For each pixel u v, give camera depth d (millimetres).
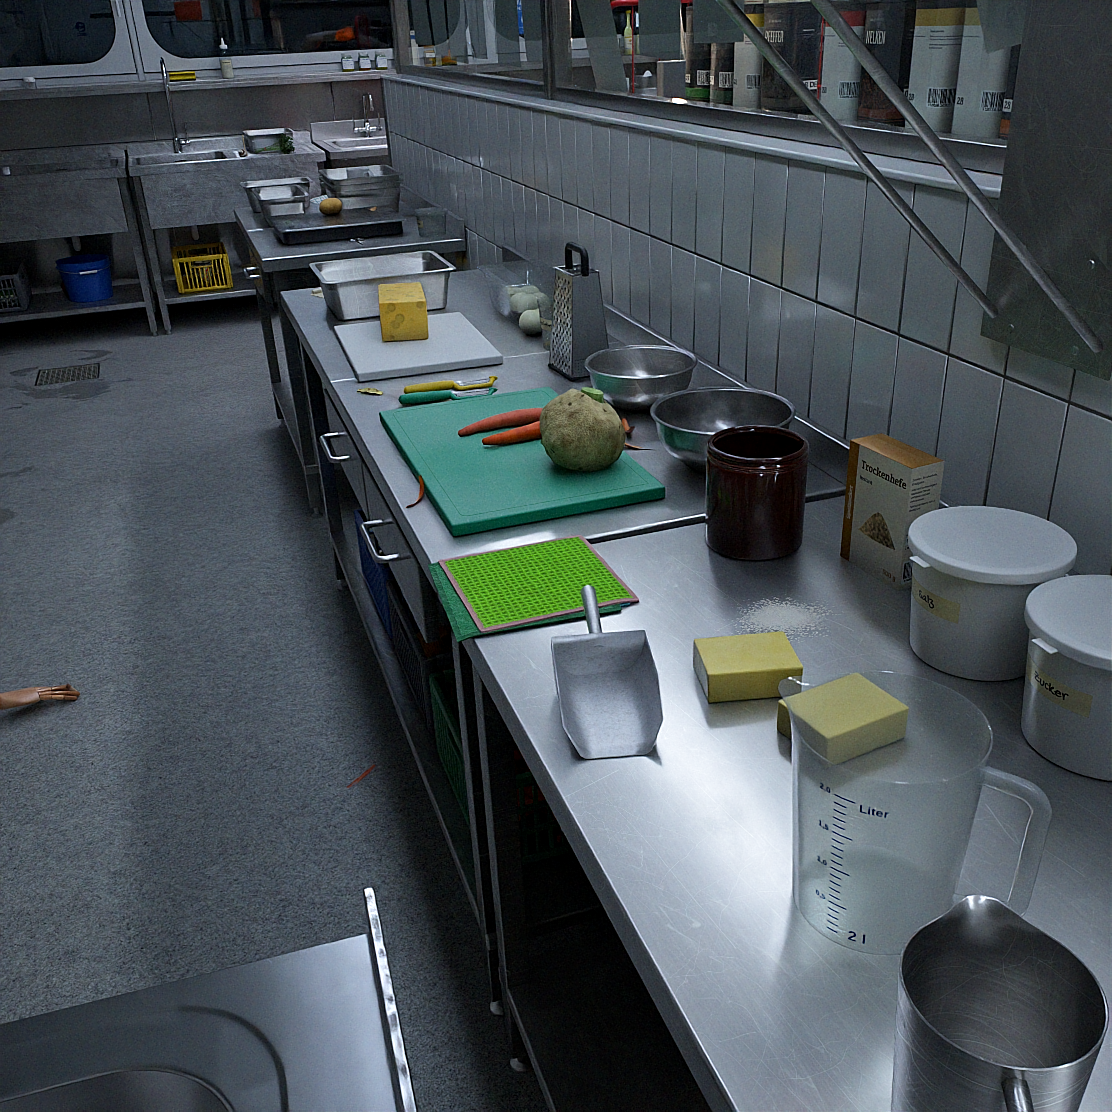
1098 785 985
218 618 3178
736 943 837
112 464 4342
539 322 2408
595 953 1736
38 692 2773
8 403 5114
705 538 1457
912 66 1666
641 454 1759
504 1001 1722
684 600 1321
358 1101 784
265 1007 862
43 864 2269
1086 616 991
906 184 1385
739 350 1893
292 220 3669
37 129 6094
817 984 799
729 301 1895
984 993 696
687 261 2022
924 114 1657
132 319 6498
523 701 1142
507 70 6681
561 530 1514
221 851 2281
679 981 806
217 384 5254
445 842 2277
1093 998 628
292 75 6300
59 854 2294
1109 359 1119
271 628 3113
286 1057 820
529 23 2873
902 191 1395
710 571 1386
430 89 3612
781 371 1770
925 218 1363
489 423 1817
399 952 2015
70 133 6154
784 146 1674
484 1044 1828
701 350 2036
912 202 1383
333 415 2209
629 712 1113
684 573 1384
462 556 1440
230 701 2785
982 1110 600
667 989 801
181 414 4868
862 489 1337
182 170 5791
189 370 5487
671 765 1035
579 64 6809
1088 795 973
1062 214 1143
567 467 1629
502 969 1682
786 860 915
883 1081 726
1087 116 1089
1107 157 1076
